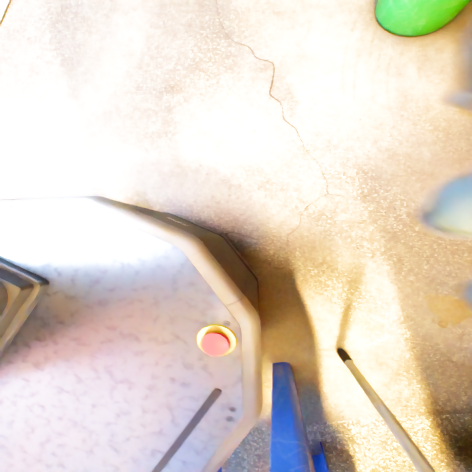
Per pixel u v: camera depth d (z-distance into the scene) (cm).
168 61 45.3
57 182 48.4
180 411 18.7
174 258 18.6
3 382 20.6
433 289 40.0
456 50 39.3
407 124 40.3
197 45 44.6
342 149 41.6
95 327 19.5
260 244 43.5
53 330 20.0
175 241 18.7
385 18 38.9
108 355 19.4
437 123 39.7
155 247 18.8
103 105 47.0
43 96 48.6
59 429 20.0
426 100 39.9
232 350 17.9
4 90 49.7
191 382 18.5
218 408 18.3
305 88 42.3
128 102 46.4
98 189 47.3
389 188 40.7
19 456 20.5
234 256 31.8
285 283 43.0
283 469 24.6
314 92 42.1
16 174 49.5
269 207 43.2
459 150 39.4
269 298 43.4
